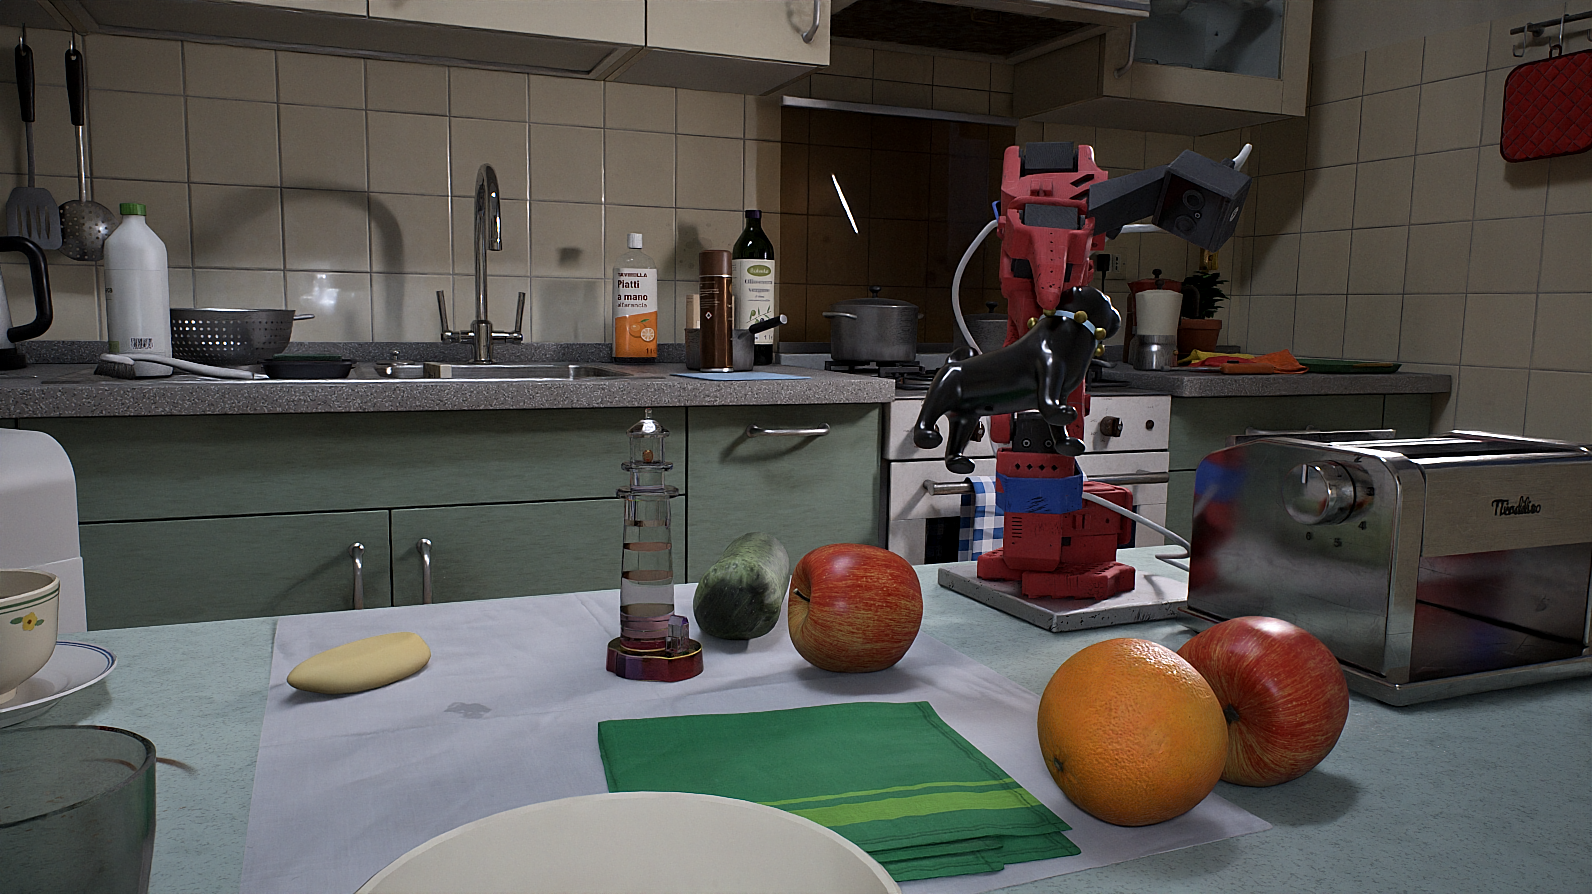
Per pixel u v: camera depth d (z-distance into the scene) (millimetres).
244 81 2019
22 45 1829
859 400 1859
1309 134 2717
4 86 1886
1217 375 2191
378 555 1639
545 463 1715
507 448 1691
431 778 505
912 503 1944
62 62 1913
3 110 1890
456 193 2178
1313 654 496
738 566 703
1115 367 2460
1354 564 638
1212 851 450
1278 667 484
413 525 1653
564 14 1886
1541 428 2220
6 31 1878
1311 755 485
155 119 1974
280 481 1577
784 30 2034
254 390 1515
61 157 1929
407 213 2149
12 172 1905
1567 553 695
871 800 480
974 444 1984
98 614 1512
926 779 502
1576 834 470
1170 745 433
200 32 1921
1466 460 638
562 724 573
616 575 1779
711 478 1820
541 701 605
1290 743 480
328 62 2066
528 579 1727
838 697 619
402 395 1587
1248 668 487
